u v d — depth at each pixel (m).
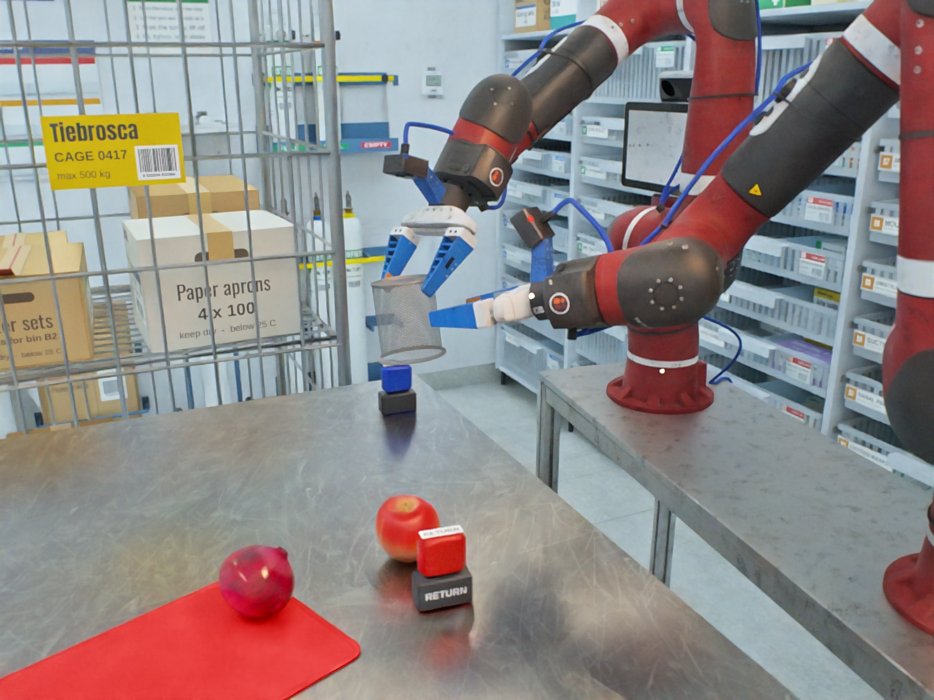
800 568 1.072
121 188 3.270
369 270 3.807
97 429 1.311
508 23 3.660
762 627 2.346
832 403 2.250
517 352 4.185
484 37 3.710
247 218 1.542
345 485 1.130
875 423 2.341
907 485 1.288
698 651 0.800
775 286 2.873
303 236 1.900
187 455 1.220
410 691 0.749
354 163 3.632
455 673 0.772
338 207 1.600
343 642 0.812
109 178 1.411
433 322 1.000
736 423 1.522
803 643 2.278
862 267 2.134
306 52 3.412
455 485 1.129
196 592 0.891
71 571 0.932
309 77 3.291
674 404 1.585
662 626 0.837
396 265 1.107
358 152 3.483
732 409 1.586
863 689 2.103
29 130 1.352
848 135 0.876
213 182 1.975
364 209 3.712
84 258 1.710
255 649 0.802
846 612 0.983
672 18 1.273
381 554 0.966
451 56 3.673
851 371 2.245
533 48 3.744
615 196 3.372
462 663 0.785
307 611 0.859
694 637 0.820
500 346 4.132
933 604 0.957
